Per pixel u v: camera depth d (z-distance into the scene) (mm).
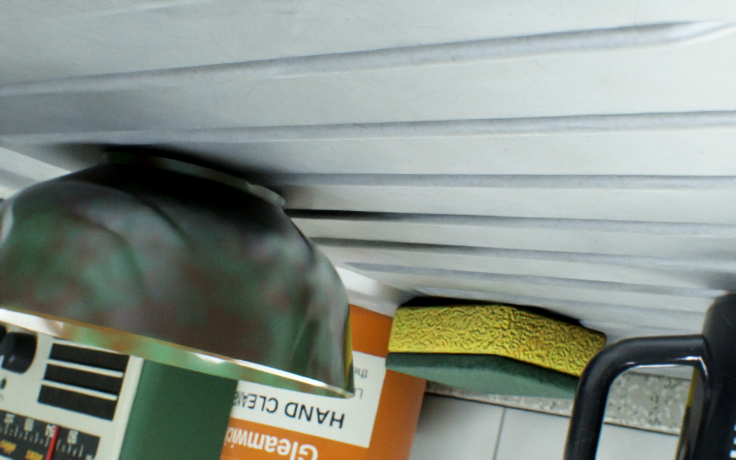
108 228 431
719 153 315
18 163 543
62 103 426
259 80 345
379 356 751
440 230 494
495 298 620
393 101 335
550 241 467
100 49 350
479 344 623
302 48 309
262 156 436
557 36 260
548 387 628
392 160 400
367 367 747
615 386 767
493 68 291
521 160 364
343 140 389
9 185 576
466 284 611
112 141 455
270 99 361
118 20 320
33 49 366
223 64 337
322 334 453
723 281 467
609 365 484
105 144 462
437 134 346
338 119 366
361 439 743
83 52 357
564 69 281
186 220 436
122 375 830
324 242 573
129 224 431
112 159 476
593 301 576
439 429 859
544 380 623
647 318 588
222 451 775
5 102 445
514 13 255
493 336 617
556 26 257
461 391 846
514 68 288
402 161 398
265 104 368
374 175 424
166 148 460
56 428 876
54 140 481
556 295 583
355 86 330
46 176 553
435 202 446
